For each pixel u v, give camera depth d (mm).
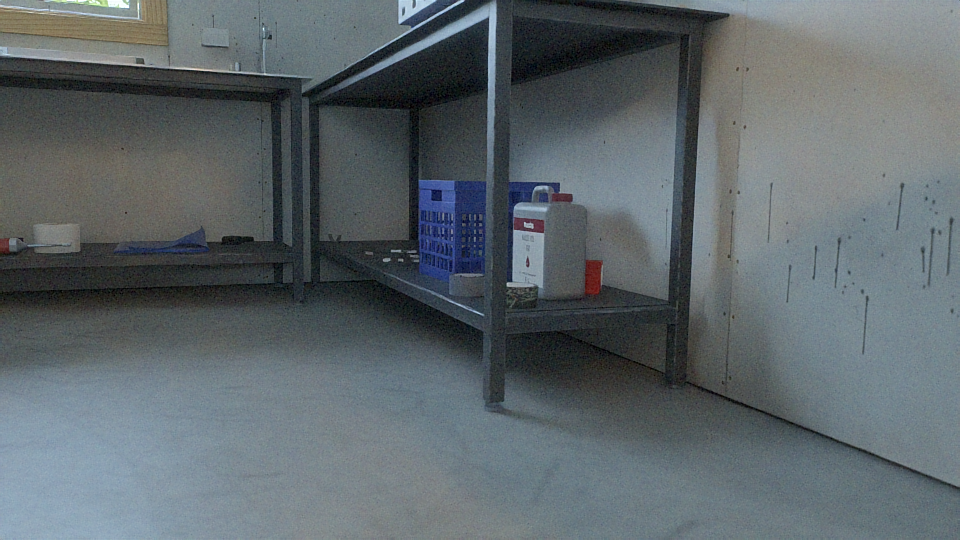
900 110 1435
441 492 1304
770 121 1735
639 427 1672
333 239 3777
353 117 3876
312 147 3728
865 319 1516
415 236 3972
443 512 1225
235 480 1343
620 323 1868
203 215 3661
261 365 2169
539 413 1759
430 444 1540
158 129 3549
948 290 1358
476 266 2622
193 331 2634
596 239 2436
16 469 1384
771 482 1377
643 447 1545
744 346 1830
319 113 3811
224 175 3677
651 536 1156
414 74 2912
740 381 1846
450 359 2279
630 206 2255
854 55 1525
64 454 1460
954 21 1338
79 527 1159
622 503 1273
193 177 3626
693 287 1999
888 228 1464
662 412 1785
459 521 1194
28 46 3328
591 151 2450
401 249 3400
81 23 3375
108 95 3459
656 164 2133
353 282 3963
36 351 2303
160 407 1762
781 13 1698
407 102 3880
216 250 3200
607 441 1577
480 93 3140
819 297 1619
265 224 3772
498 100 1686
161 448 1497
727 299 1880
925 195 1393
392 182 3988
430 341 2531
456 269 2245
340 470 1395
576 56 2352
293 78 3098
